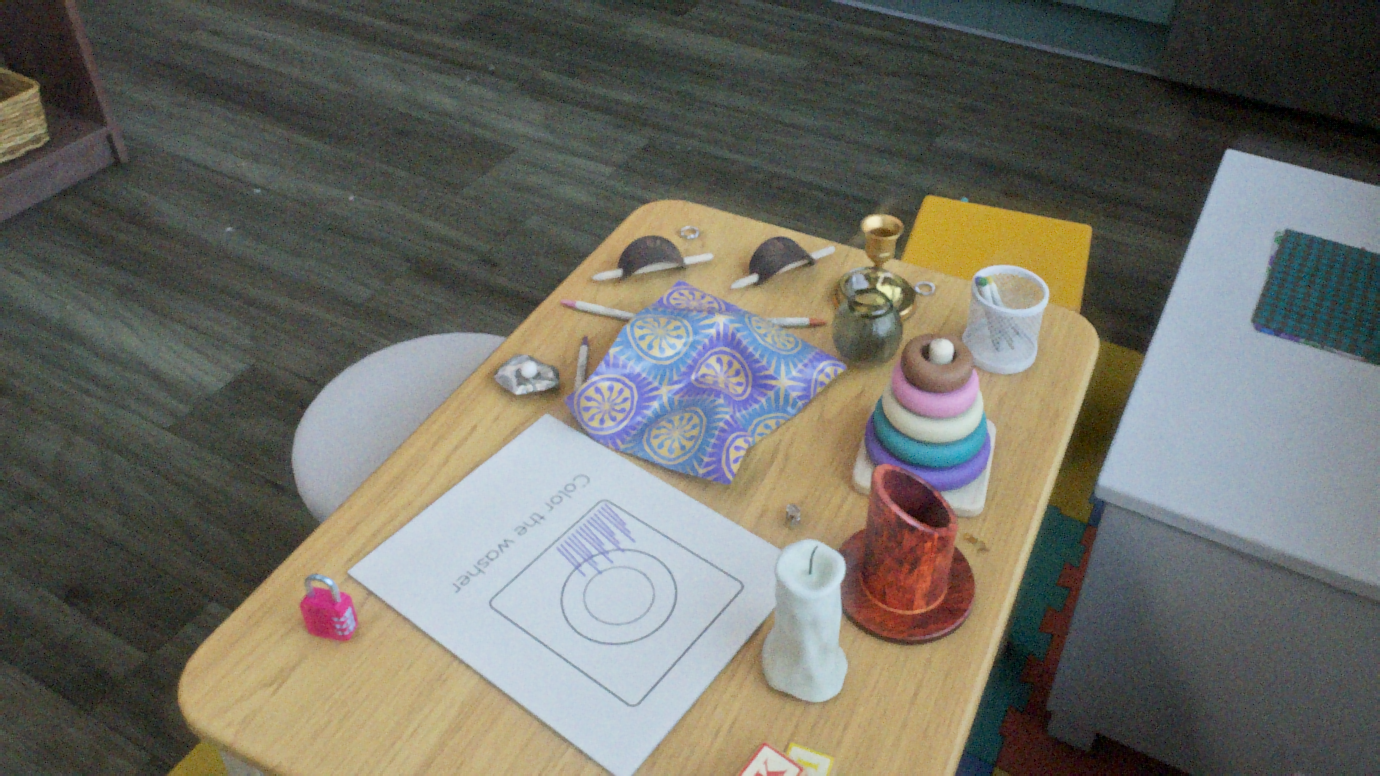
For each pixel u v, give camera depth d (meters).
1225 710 1.170
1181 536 1.081
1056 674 1.265
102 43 2.719
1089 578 1.166
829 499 0.953
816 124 2.477
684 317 1.038
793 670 0.788
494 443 0.997
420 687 0.806
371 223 2.145
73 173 2.225
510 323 1.920
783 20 2.897
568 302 1.145
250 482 1.627
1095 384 1.819
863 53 2.757
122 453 1.666
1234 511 1.057
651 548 0.903
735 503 0.947
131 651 1.404
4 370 1.803
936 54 2.760
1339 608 1.037
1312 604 1.049
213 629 1.431
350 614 0.829
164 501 1.595
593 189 2.254
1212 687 1.162
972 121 2.501
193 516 1.575
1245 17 2.430
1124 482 1.083
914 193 2.265
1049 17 2.746
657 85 2.605
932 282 1.194
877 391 1.059
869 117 2.506
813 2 2.989
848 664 0.827
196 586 1.482
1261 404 1.173
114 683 1.368
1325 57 2.395
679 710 0.791
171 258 2.046
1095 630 1.200
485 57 2.700
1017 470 0.983
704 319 1.037
